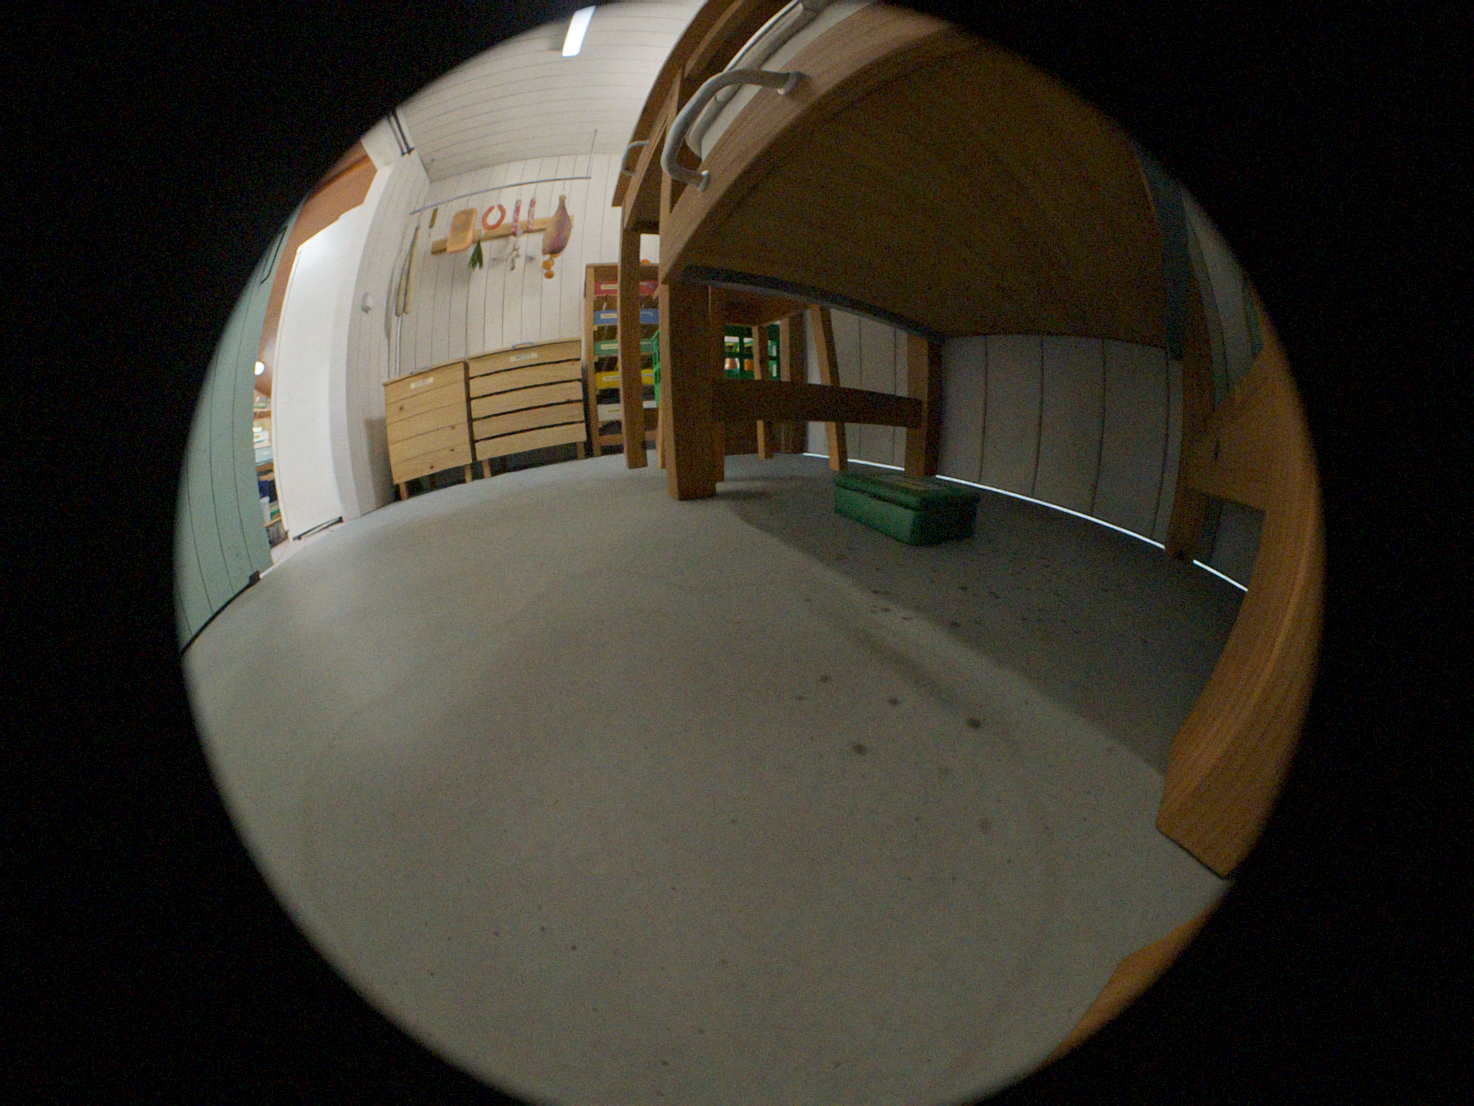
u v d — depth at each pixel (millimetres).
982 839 60
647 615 177
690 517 359
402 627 153
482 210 889
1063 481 421
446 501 724
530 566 245
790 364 950
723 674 134
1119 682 94
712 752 98
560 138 729
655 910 51
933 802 74
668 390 388
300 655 97
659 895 55
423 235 746
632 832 71
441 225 784
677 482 427
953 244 201
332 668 100
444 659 130
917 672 128
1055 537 290
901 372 678
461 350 1285
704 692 124
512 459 1692
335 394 612
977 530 307
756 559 245
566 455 1847
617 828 72
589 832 69
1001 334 420
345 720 74
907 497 256
